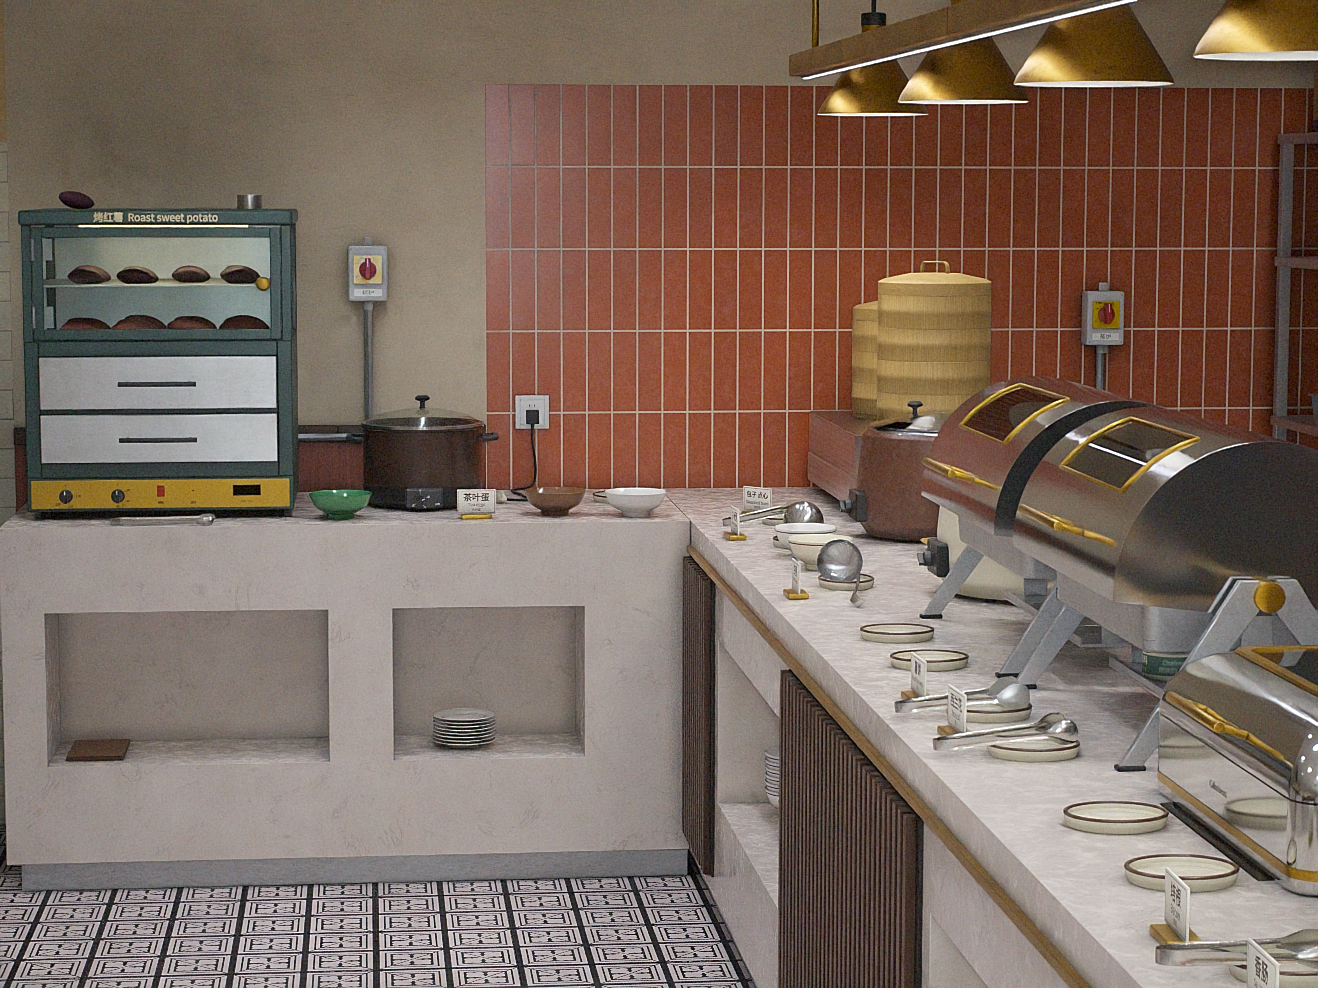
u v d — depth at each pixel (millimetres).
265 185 7080
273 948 6028
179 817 6502
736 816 5964
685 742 6520
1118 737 3982
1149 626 3803
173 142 7044
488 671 6842
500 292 7171
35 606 6413
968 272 7292
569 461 7238
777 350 7262
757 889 5477
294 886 6560
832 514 6676
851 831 4281
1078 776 3719
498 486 7227
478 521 6527
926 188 7256
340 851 6550
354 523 6485
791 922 4908
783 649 5065
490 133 7124
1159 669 4170
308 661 6794
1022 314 7319
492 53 7102
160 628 6748
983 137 7256
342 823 6543
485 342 7182
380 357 7158
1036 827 3423
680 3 7137
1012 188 7279
